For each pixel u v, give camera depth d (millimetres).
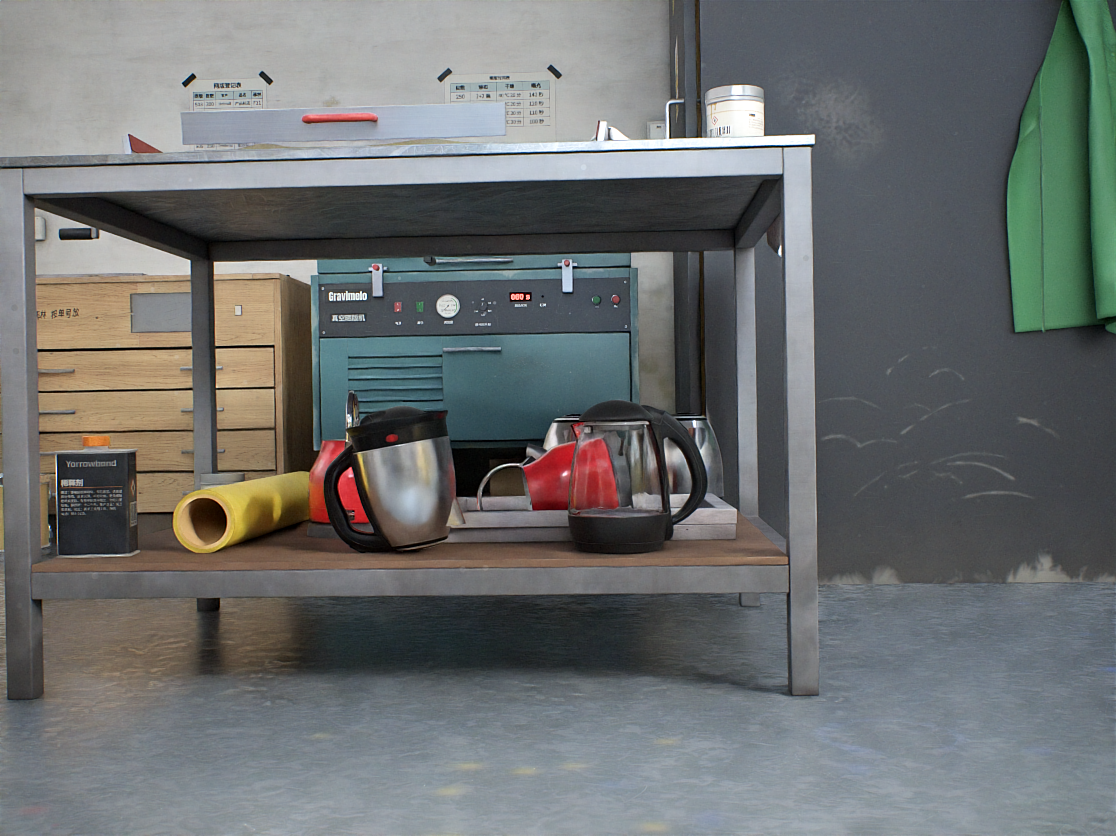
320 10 5009
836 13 3028
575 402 4103
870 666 2074
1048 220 3002
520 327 4126
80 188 1919
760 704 1822
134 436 4300
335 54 5008
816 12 3031
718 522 2120
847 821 1302
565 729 1697
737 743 1612
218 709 1847
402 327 4146
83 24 5059
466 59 4981
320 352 4145
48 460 4317
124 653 2298
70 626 2607
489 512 2130
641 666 2105
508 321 4128
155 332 4294
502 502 2497
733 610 2671
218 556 1996
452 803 1384
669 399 4950
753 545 2027
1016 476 3015
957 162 3016
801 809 1344
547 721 1743
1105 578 3006
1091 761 1505
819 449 3039
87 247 5066
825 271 3034
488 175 1886
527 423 4111
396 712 1810
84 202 2142
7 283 1926
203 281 2773
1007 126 3010
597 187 2182
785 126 3037
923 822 1295
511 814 1343
